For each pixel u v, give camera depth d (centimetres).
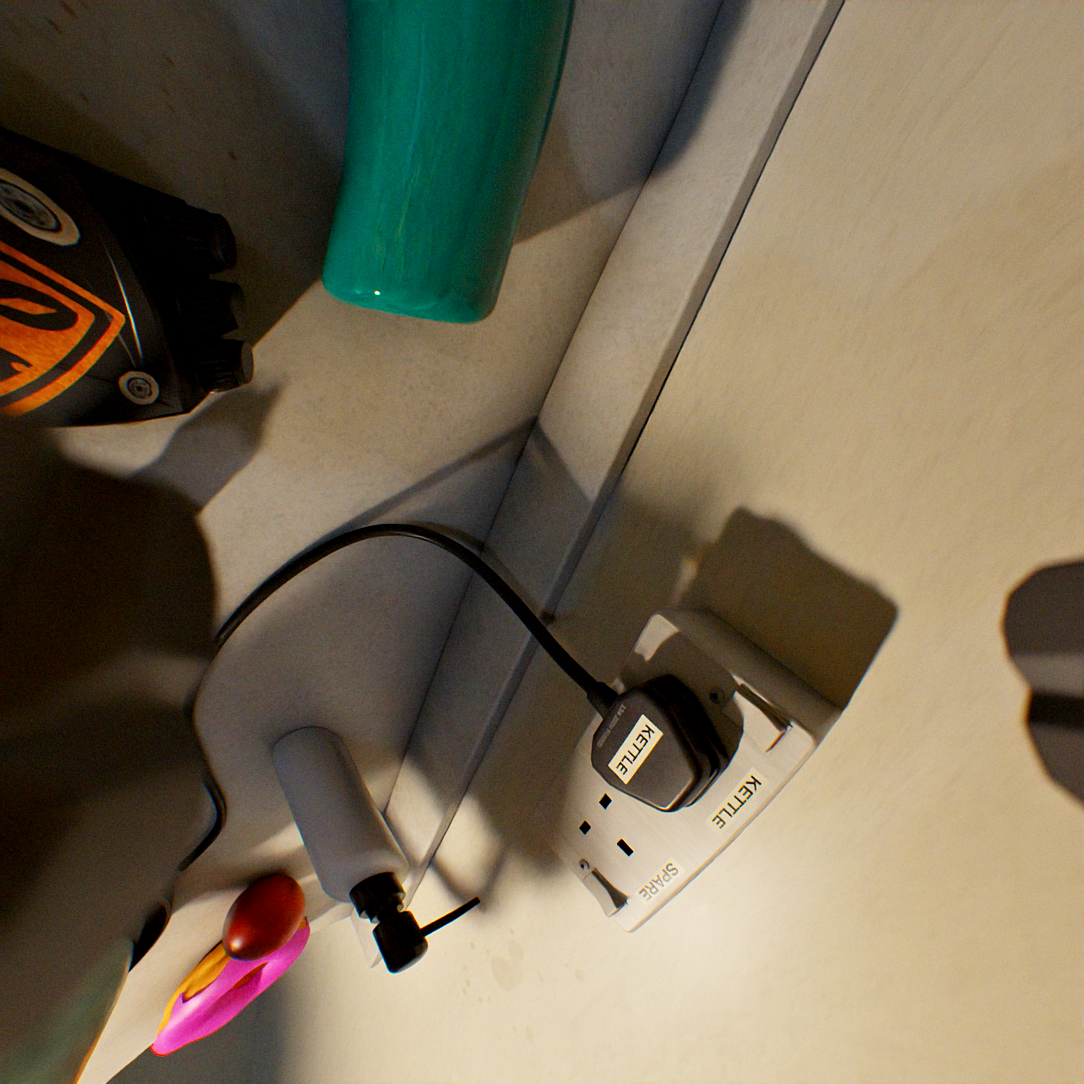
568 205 23.2
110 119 12.6
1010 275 14.4
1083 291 13.4
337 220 14.2
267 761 29.8
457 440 27.4
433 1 11.0
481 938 33.9
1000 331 14.5
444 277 15.0
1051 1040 13.5
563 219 23.5
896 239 16.9
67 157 10.1
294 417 20.8
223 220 12.4
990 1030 14.1
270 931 32.6
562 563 27.8
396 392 23.5
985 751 14.1
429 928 23.8
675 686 18.4
